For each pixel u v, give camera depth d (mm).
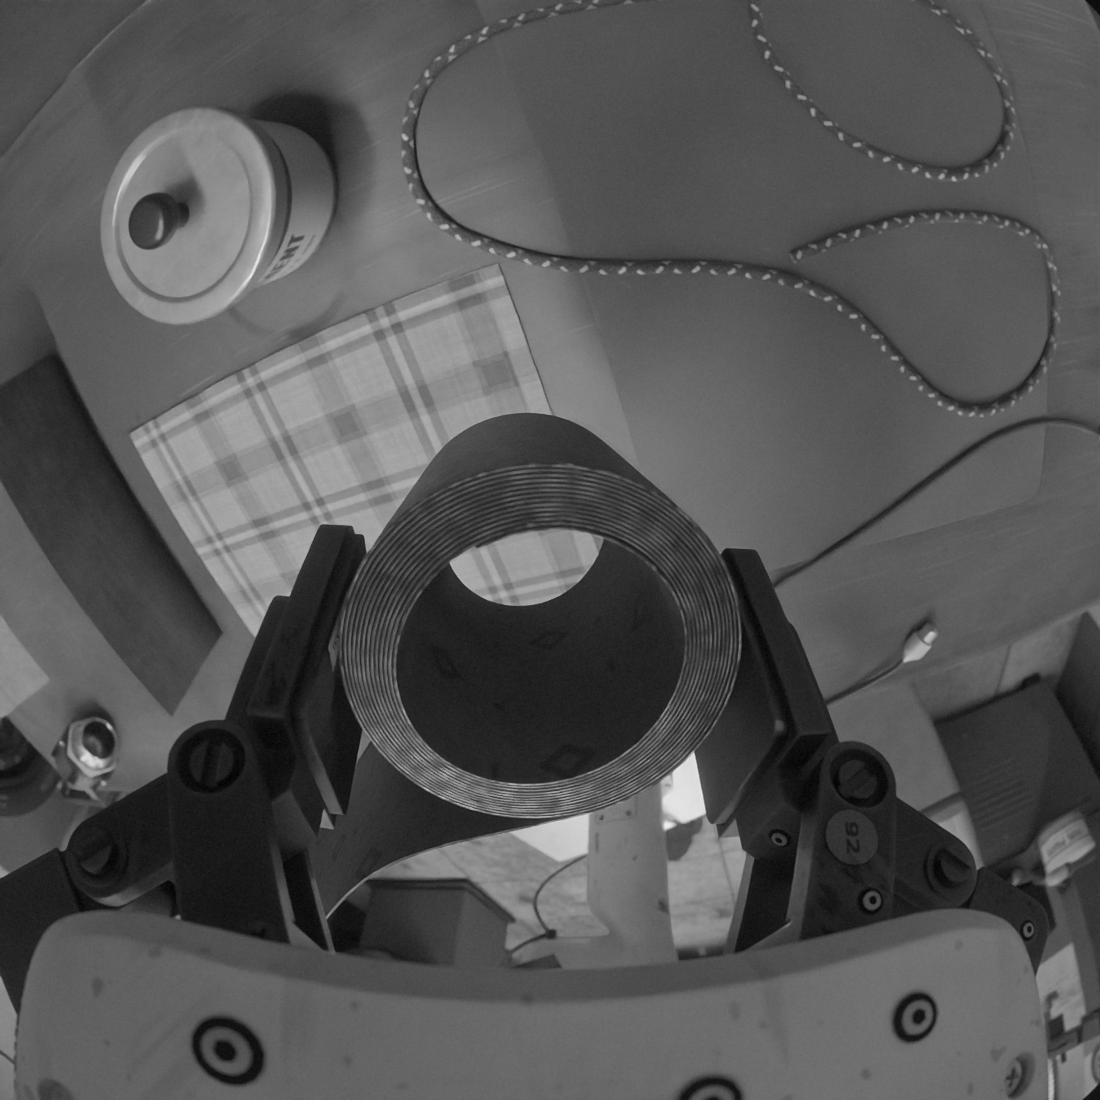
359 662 79
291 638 72
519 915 2821
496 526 74
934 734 1149
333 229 232
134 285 177
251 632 382
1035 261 197
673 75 182
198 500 318
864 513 294
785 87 177
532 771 90
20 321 248
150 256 173
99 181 204
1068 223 179
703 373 260
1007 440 258
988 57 133
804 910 50
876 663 364
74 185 202
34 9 76
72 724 455
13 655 436
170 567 349
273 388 276
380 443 292
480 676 115
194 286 181
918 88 161
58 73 146
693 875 2424
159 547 342
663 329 250
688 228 222
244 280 179
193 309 185
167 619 335
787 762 71
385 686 81
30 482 242
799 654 77
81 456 284
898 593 328
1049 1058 711
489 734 98
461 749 90
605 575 137
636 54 177
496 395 275
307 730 66
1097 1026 584
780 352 250
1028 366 231
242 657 399
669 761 88
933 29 137
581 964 490
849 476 283
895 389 253
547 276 243
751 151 198
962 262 208
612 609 123
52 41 113
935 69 152
